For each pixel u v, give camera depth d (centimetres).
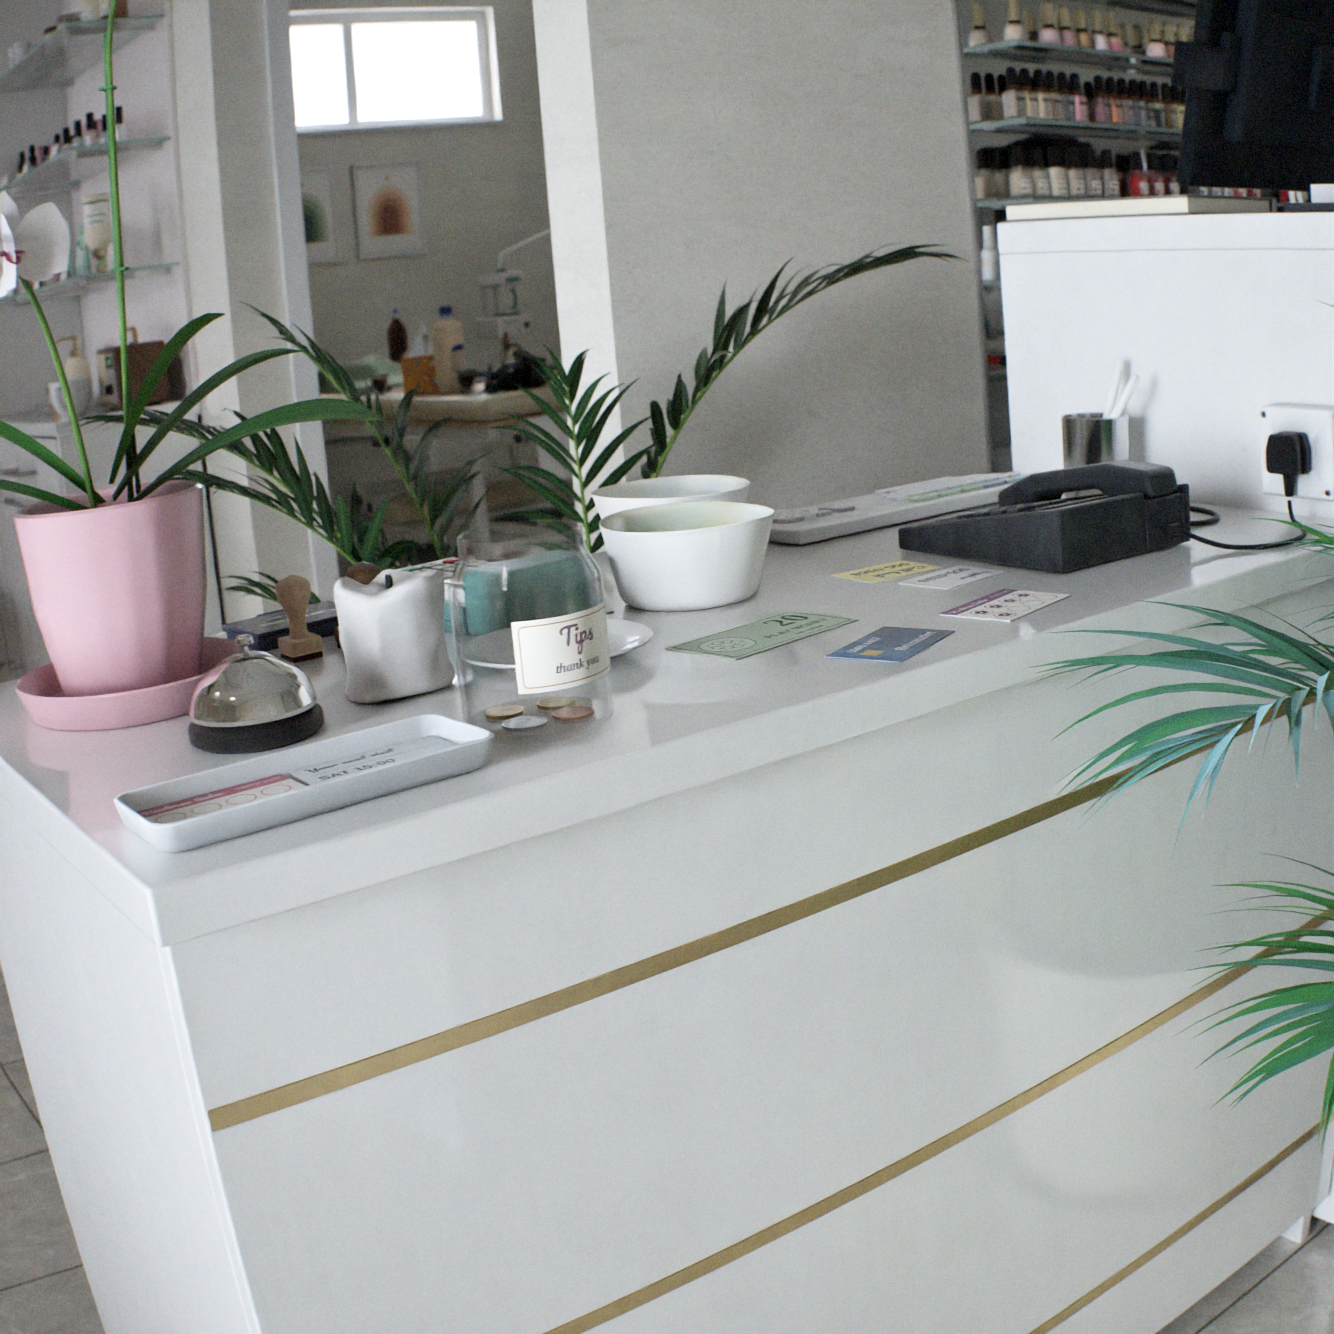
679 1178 96.9
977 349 234.1
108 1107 97.6
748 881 96.7
